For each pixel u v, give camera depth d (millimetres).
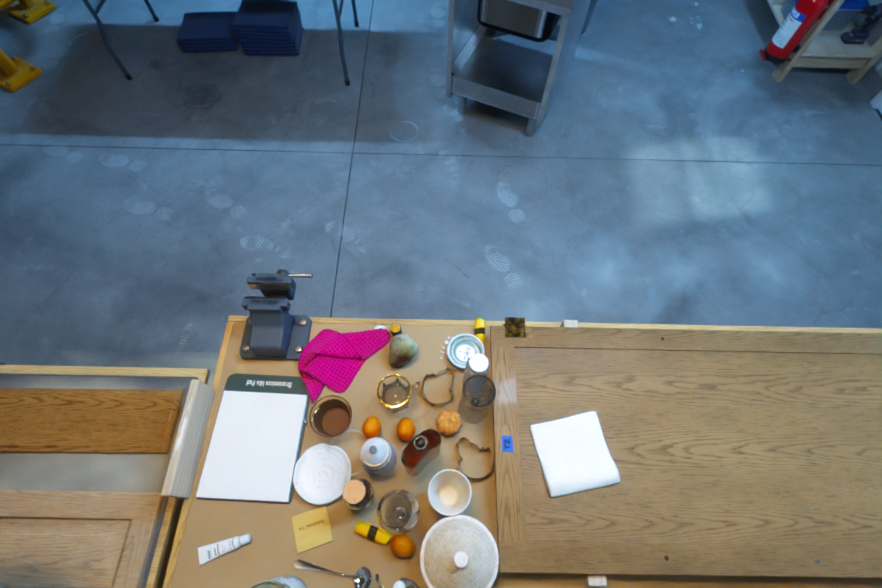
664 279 2337
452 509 966
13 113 2774
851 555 940
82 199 2495
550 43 3166
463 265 2352
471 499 1027
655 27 3268
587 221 2491
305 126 2771
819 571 926
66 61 2992
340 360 1162
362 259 2357
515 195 2563
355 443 1077
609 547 939
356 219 2469
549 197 2561
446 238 2425
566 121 2830
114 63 2992
